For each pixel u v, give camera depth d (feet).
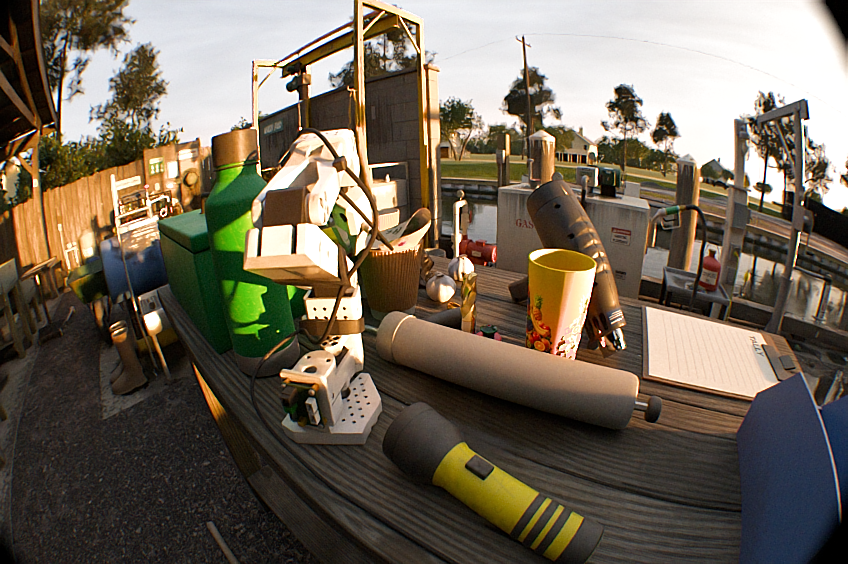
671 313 1.470
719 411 0.762
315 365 0.889
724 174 154.207
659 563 0.386
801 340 3.898
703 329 1.259
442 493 0.745
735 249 4.963
